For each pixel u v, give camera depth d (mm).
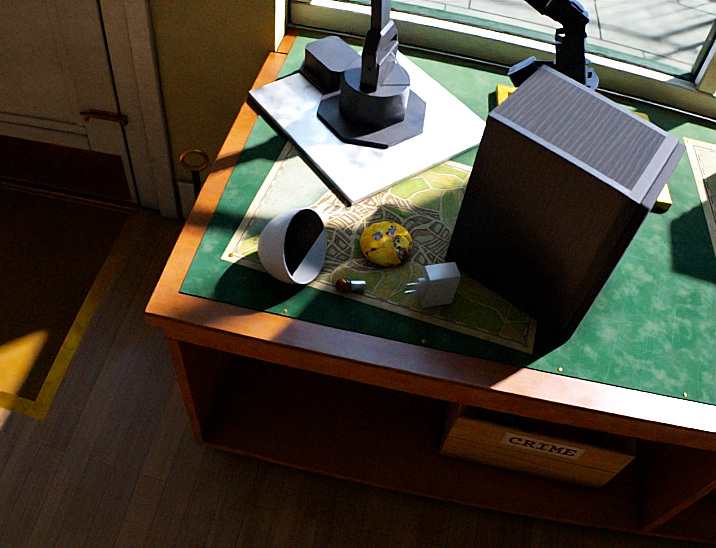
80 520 1357
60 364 1581
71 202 1901
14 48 1532
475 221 962
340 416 1464
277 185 1139
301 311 988
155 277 1764
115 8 1374
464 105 1294
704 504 1373
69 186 1903
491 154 863
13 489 1381
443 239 1092
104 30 1441
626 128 837
